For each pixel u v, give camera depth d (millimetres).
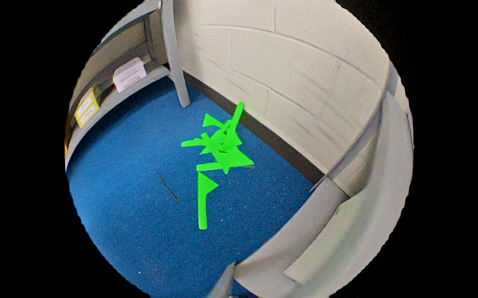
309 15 213
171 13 394
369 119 238
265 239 459
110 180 571
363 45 159
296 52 328
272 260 321
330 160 446
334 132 381
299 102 431
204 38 581
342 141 371
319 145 457
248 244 450
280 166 635
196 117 818
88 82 605
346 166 381
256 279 285
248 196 560
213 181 597
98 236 348
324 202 415
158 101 935
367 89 226
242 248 441
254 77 519
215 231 479
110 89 743
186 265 388
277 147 649
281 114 526
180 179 600
